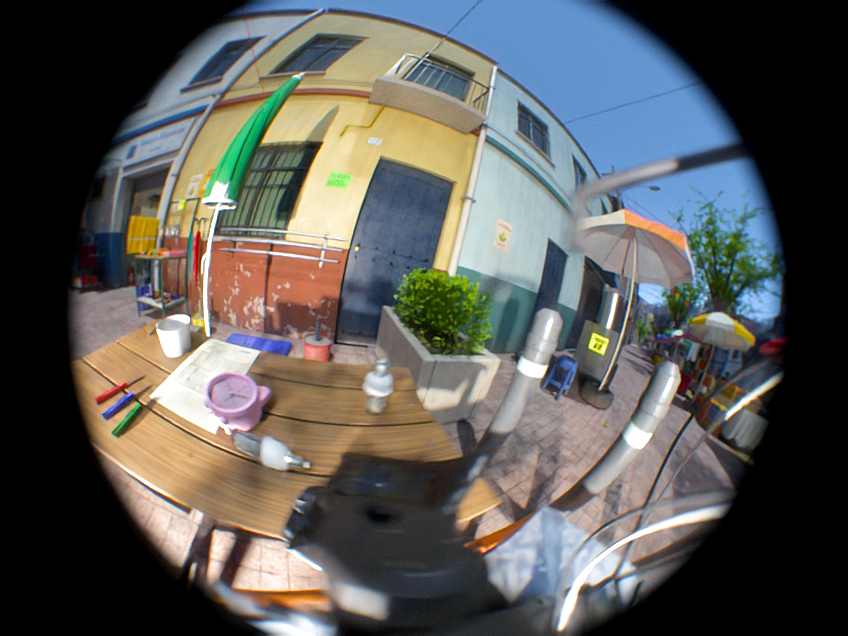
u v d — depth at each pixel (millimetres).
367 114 1214
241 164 338
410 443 268
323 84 688
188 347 161
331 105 962
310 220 1477
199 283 947
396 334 1393
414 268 2114
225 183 311
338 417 277
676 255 594
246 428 137
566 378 1635
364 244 1836
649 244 1113
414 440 277
